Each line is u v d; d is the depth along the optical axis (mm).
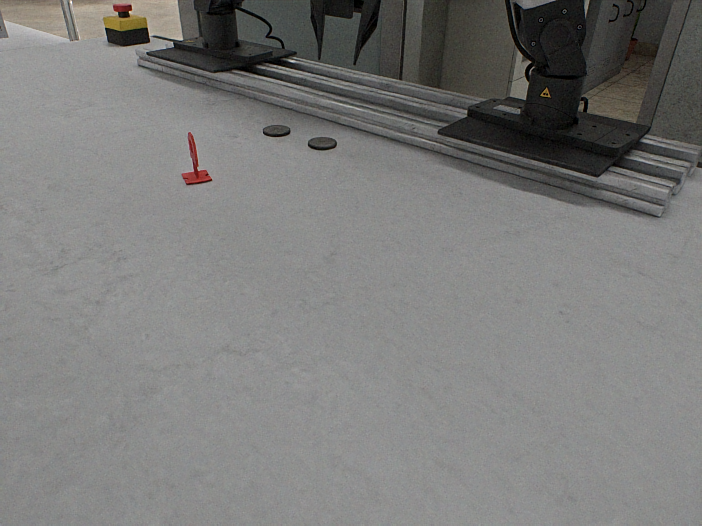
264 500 282
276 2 1907
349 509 279
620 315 419
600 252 497
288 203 570
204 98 883
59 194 579
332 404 338
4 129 744
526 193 601
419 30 1990
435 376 360
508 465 303
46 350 375
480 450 311
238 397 342
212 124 776
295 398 342
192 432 318
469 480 294
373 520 274
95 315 408
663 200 547
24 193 579
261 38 1981
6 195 575
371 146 714
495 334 397
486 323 408
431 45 2709
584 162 584
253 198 579
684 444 317
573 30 579
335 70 931
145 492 285
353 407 336
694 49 1415
